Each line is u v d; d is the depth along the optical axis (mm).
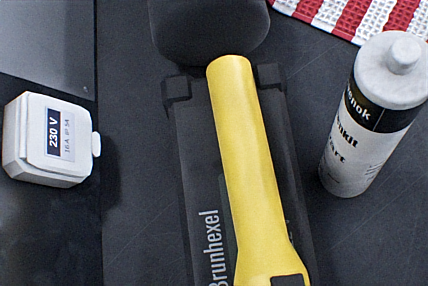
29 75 512
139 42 592
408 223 510
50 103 484
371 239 507
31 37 527
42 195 486
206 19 488
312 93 560
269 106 484
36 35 532
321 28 582
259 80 491
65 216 497
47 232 478
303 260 438
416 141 537
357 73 333
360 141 391
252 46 546
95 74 578
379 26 579
